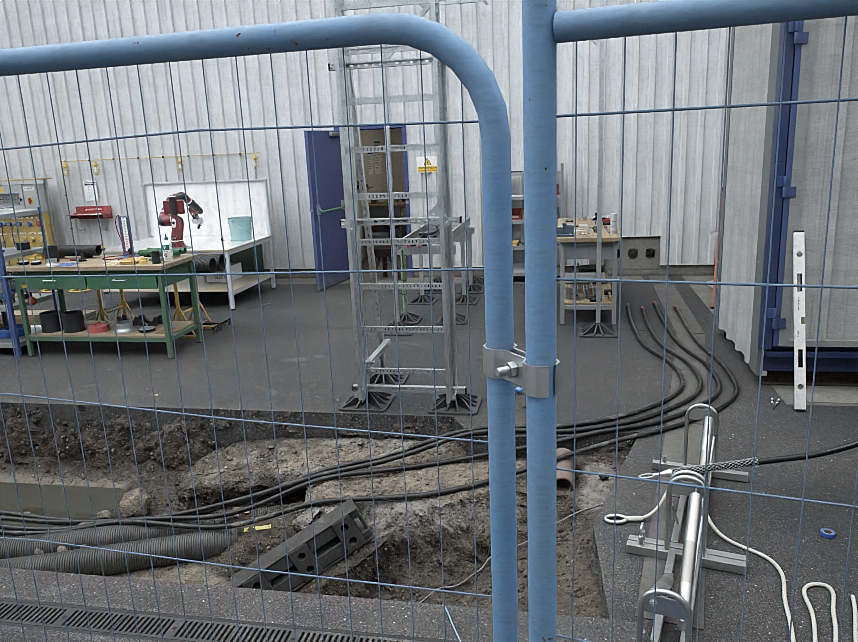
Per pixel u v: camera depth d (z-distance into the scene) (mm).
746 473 3792
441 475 4401
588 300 7155
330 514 3919
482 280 9305
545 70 789
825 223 4737
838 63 4507
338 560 3890
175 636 2799
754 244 5219
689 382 5317
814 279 4843
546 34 781
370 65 4586
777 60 4643
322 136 9191
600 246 6549
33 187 10247
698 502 2926
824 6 683
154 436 5363
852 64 4494
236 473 4696
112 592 3080
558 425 4578
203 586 3093
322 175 9236
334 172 9536
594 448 4303
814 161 4665
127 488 5272
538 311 855
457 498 4067
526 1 780
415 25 876
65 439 5487
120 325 6690
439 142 4432
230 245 8591
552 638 968
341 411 5062
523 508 4058
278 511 4179
